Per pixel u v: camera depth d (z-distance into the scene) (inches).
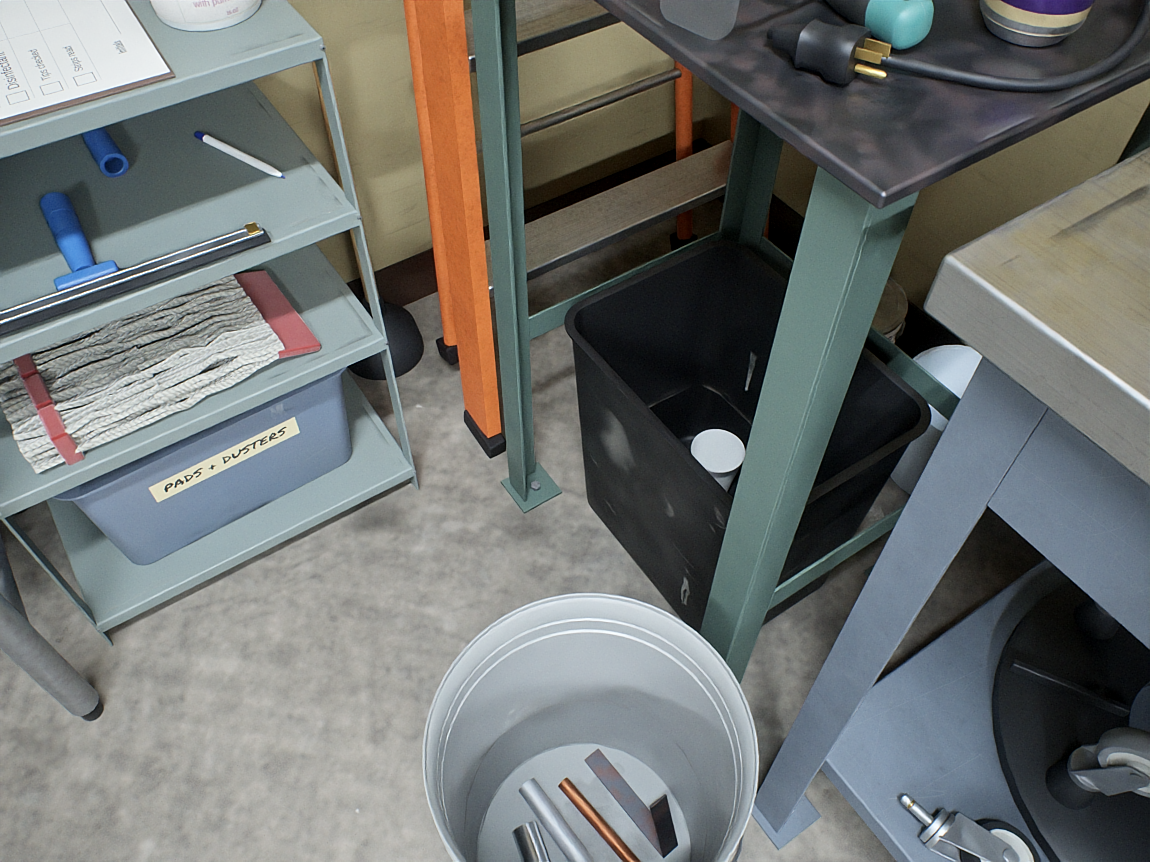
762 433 29.57
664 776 45.40
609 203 54.30
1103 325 17.31
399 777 46.06
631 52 63.28
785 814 42.33
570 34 43.92
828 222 22.69
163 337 44.43
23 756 46.54
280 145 43.08
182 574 50.38
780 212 68.98
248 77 33.53
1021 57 23.18
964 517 23.21
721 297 50.94
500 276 42.99
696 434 59.15
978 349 18.84
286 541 54.48
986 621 43.00
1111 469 18.83
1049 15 22.45
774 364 27.32
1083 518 20.00
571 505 56.24
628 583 52.95
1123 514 19.06
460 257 49.27
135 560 49.96
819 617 51.73
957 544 23.89
